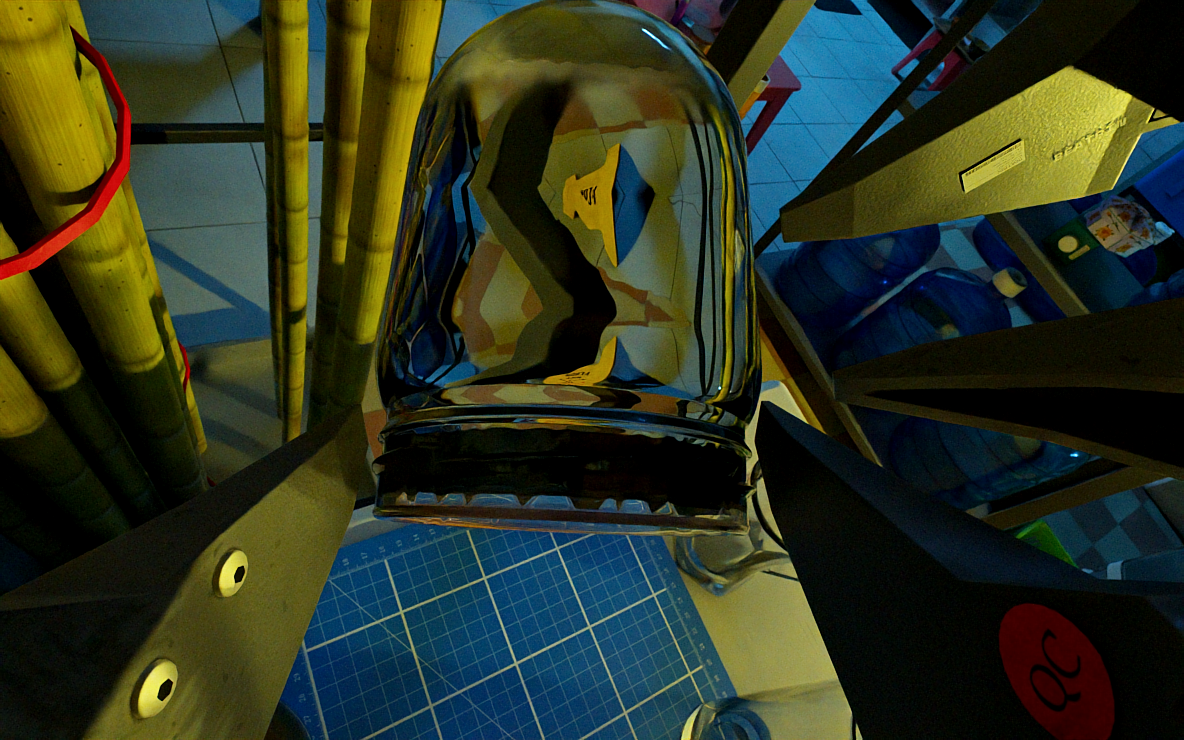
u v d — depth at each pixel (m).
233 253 1.378
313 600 0.105
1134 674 0.053
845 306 1.939
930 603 0.078
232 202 1.441
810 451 0.104
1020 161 0.132
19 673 0.055
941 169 0.129
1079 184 0.144
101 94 0.523
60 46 0.235
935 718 0.078
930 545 0.079
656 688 0.375
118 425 0.478
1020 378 0.099
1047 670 0.061
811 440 0.108
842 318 1.903
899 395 0.116
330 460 0.108
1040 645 0.062
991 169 0.132
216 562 0.080
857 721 0.096
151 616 0.070
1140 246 1.186
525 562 0.384
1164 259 2.981
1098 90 0.121
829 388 1.729
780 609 0.437
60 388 0.386
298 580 0.100
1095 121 0.128
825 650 0.434
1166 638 0.050
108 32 1.553
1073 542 1.930
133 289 0.352
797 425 0.114
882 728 0.090
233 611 0.084
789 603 0.442
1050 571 0.074
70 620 0.060
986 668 0.069
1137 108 0.127
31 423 0.356
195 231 1.371
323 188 0.479
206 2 1.729
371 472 1.152
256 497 0.089
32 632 0.056
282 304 0.740
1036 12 0.121
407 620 0.344
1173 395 0.112
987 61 0.122
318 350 0.662
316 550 0.105
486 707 0.337
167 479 0.558
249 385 1.211
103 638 0.064
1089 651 0.057
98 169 0.283
